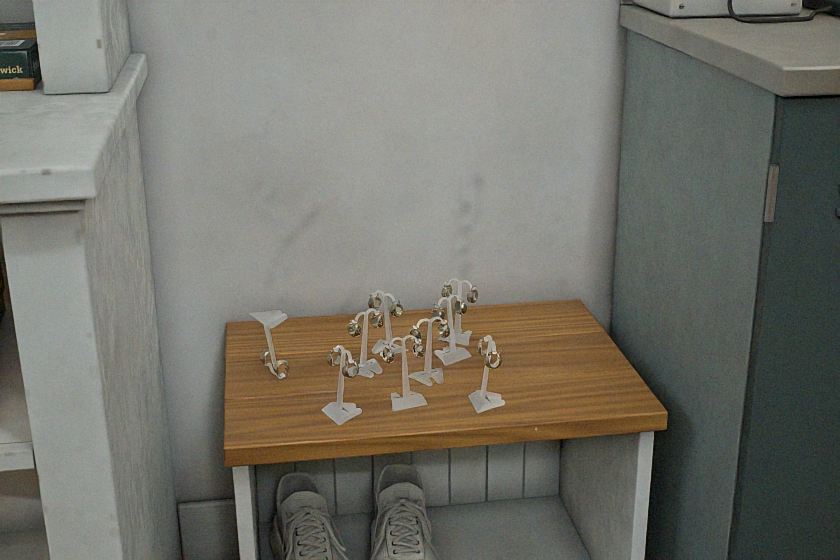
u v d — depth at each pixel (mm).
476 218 1637
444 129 1582
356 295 1651
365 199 1601
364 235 1620
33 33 1337
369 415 1351
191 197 1560
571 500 1724
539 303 1684
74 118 1098
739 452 1274
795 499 1285
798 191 1146
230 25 1486
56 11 1177
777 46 1205
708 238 1318
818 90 1100
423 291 1665
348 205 1600
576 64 1578
